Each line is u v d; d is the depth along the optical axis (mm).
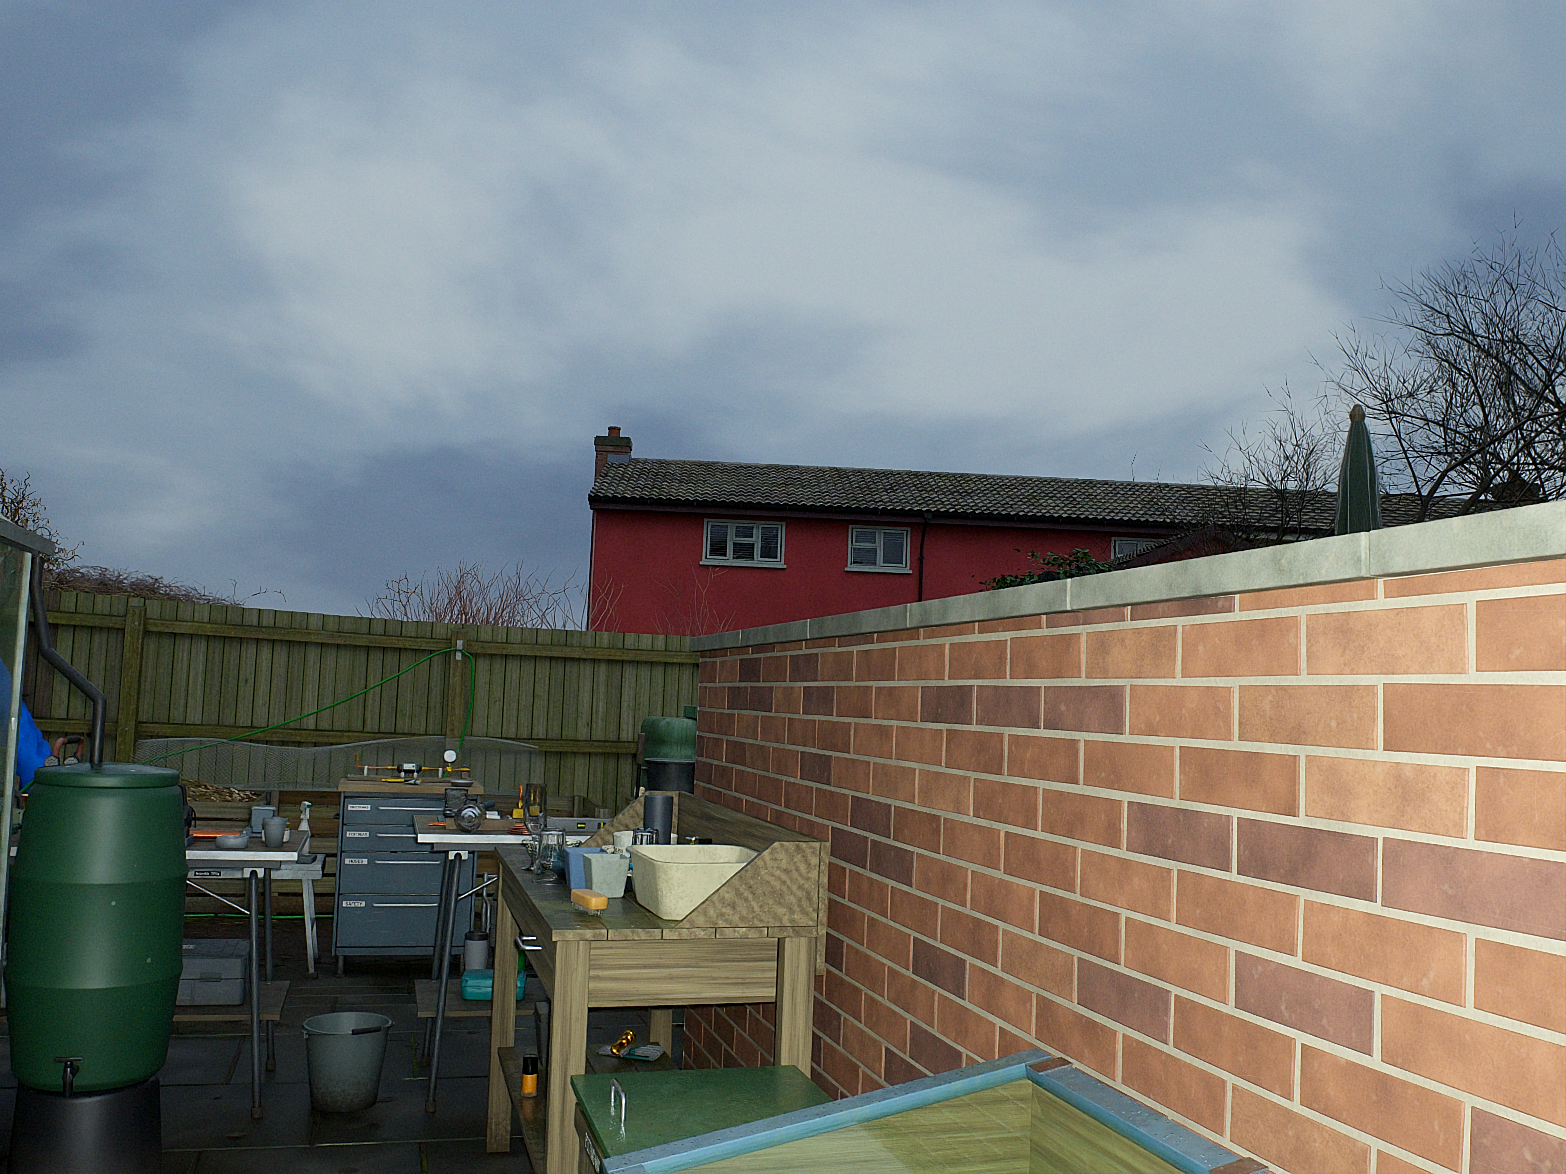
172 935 3094
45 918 2911
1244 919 1390
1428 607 1168
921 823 2245
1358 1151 1198
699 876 2539
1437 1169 1107
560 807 8340
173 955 3099
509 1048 3515
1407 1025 1154
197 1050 4306
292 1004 5012
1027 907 1859
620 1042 3468
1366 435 4371
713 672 3732
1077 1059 1698
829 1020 2619
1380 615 1227
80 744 6448
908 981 2250
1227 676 1452
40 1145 2902
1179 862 1518
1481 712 1100
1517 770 1059
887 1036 2324
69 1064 2841
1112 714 1677
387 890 5601
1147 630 1615
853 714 2604
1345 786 1256
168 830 3096
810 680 2881
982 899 1999
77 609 7719
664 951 2496
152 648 7832
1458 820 1115
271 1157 3364
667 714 8789
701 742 3819
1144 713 1606
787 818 2978
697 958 2515
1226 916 1420
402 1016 4928
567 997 2390
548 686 8557
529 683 8522
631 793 8674
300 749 7908
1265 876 1362
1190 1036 1465
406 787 5645
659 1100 2193
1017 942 1882
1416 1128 1132
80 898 2922
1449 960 1112
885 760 2431
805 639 2871
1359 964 1218
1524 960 1036
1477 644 1109
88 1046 2915
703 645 3764
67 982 2898
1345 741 1261
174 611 7886
